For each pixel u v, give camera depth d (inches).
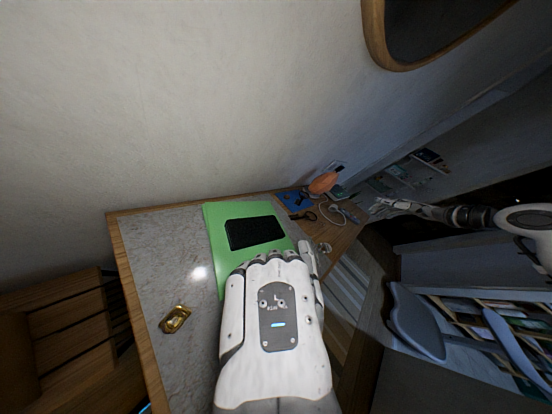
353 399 27.05
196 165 8.80
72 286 12.80
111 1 3.10
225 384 2.31
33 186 5.65
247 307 3.42
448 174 56.79
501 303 46.53
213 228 9.29
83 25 3.19
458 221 8.96
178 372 5.47
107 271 16.28
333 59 6.69
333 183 19.42
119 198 8.31
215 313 7.20
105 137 5.29
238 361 2.55
